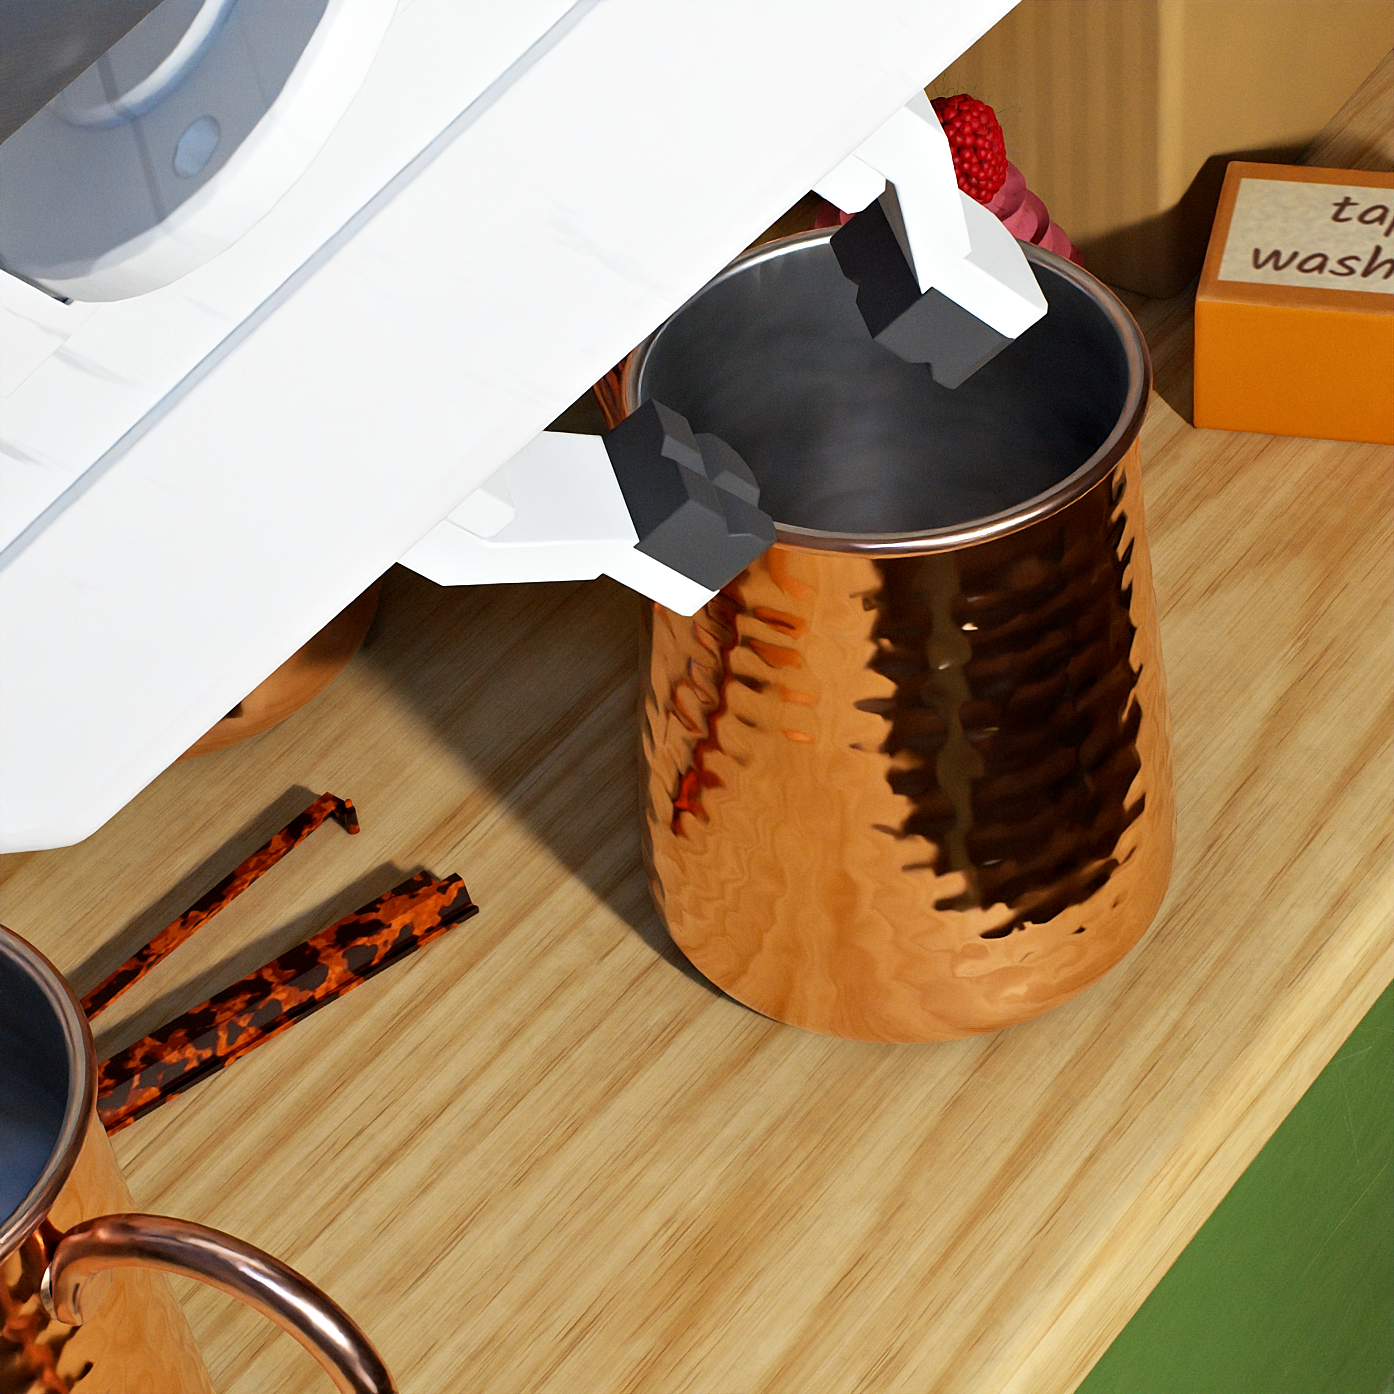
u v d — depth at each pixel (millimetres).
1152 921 645
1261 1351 722
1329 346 726
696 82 394
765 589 580
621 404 595
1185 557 720
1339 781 673
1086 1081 627
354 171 394
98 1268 487
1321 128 815
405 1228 614
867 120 405
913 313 440
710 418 633
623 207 404
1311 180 751
